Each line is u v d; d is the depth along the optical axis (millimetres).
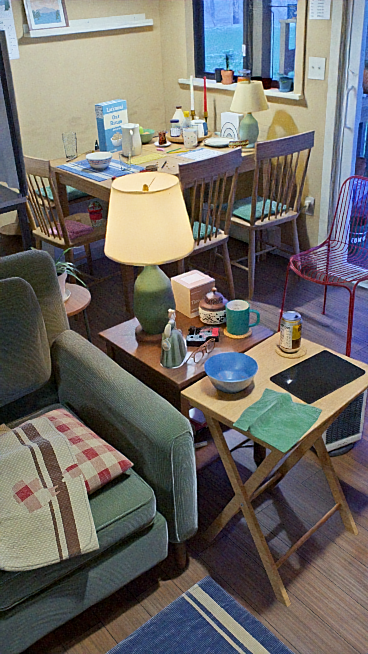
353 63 3374
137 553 1820
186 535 1923
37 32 3851
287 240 4180
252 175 4236
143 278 2121
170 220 1952
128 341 2214
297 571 2031
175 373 2023
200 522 2231
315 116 3661
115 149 3901
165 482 1814
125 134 3744
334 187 3744
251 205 3460
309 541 2135
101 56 4272
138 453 1864
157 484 1834
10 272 2064
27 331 2041
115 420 1925
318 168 3772
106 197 3424
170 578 2030
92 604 1783
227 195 4504
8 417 2179
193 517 1908
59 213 3294
